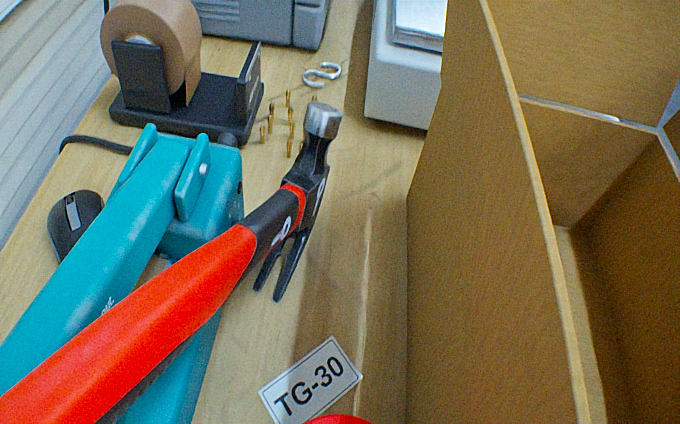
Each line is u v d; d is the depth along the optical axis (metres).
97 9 0.595
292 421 0.286
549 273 0.101
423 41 0.394
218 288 0.203
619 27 0.261
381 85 0.417
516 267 0.128
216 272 0.202
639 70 0.272
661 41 0.257
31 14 0.462
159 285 0.177
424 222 0.321
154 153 0.275
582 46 0.275
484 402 0.152
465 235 0.209
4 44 0.429
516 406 0.117
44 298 0.177
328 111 0.314
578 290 0.340
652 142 0.295
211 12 0.526
